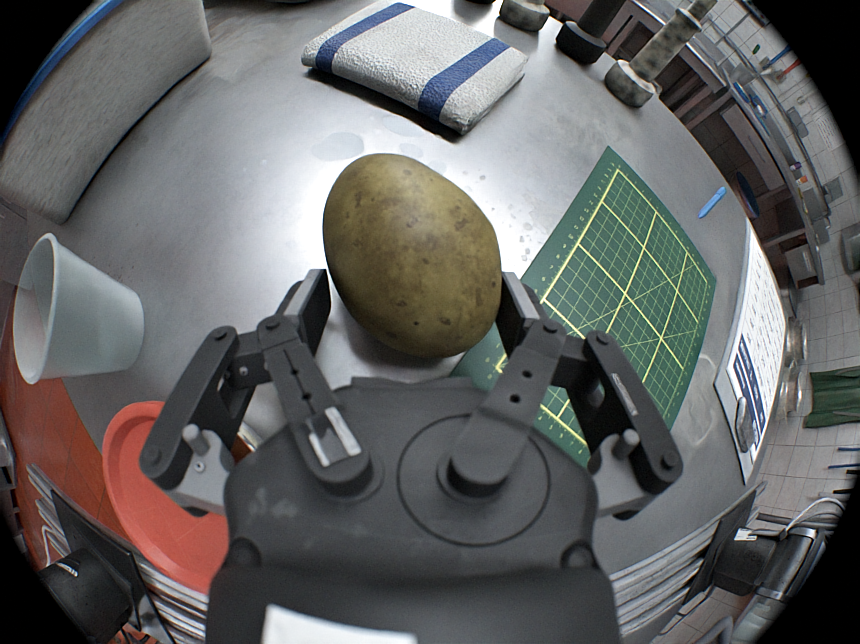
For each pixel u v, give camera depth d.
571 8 0.773
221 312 0.155
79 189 0.130
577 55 0.228
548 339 0.094
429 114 0.179
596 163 0.208
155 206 0.154
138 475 0.089
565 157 0.203
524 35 0.231
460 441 0.057
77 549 0.066
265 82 0.178
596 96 0.228
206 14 0.186
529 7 0.197
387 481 0.058
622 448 0.064
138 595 0.084
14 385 0.569
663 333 0.193
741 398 0.200
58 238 0.131
